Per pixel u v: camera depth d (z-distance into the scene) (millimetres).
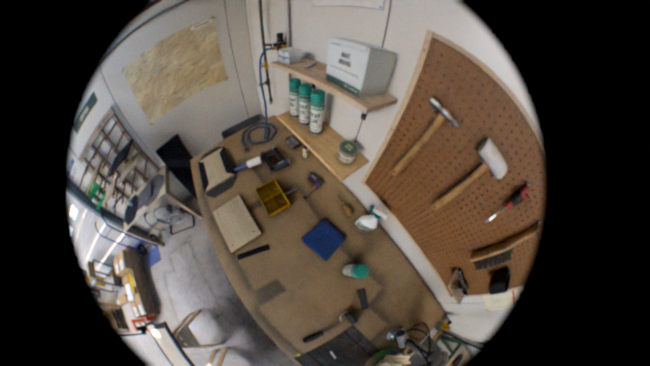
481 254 215
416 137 382
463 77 143
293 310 597
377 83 333
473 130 193
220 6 415
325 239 794
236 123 1566
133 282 756
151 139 907
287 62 508
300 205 902
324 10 306
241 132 1236
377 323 527
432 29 124
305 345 477
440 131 294
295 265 728
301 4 331
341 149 613
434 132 292
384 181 623
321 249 762
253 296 625
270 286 662
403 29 192
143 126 751
